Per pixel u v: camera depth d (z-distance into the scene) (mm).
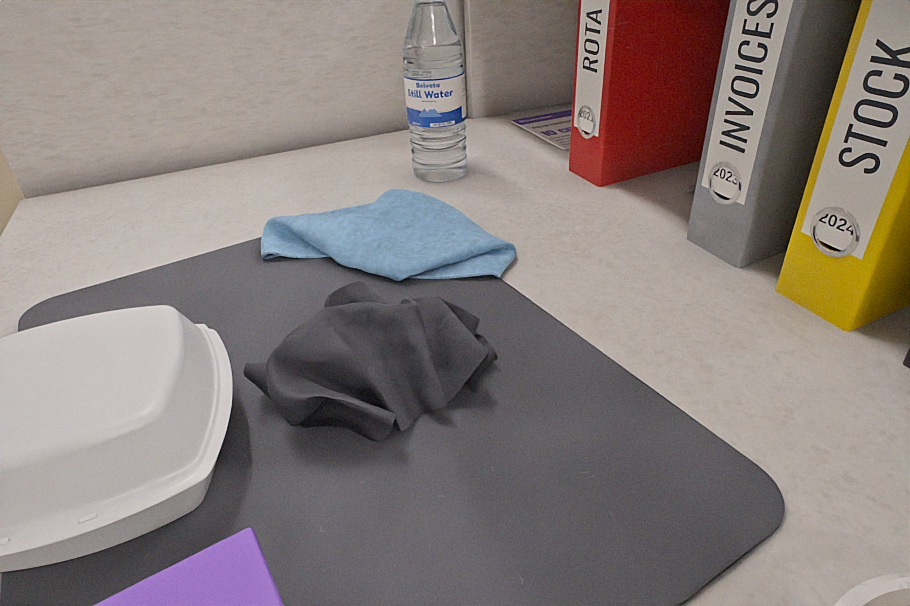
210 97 724
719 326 405
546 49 838
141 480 265
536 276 474
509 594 251
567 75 871
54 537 249
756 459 308
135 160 726
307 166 721
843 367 363
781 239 474
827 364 367
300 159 744
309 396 310
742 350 382
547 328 409
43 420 264
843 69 350
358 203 617
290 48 732
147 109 704
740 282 450
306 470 314
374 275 483
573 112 624
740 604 245
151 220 612
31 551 257
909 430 319
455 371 347
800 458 307
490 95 840
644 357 382
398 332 340
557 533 274
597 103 581
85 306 468
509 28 802
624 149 607
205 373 316
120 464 260
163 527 289
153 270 512
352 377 326
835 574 254
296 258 515
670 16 554
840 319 393
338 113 794
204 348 336
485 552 268
